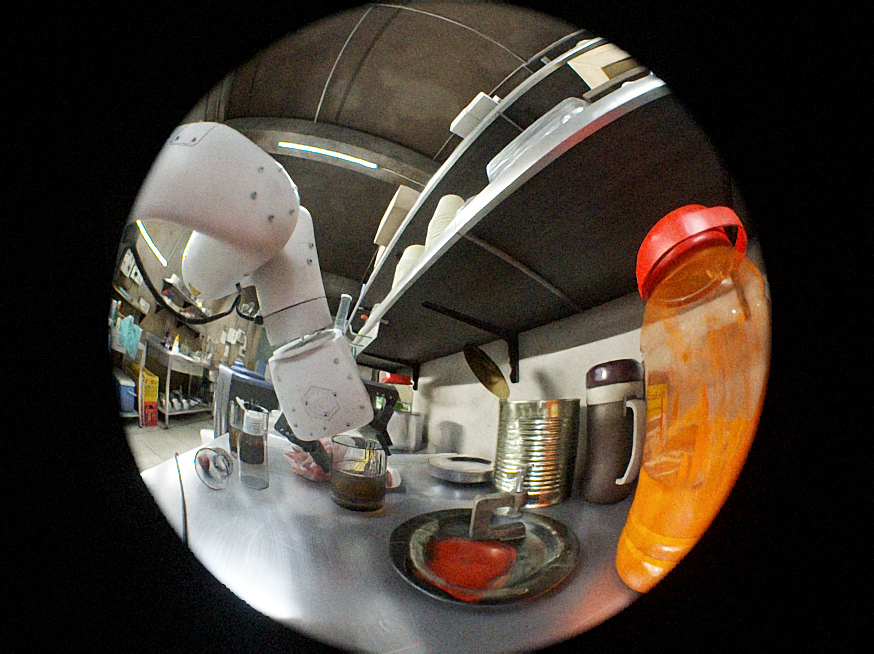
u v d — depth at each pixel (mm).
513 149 198
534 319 499
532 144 174
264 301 149
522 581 70
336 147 1346
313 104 965
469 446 647
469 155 367
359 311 1251
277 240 95
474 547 136
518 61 589
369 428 1021
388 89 1005
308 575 53
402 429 635
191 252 63
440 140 1627
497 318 515
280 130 955
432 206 528
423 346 802
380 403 883
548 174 160
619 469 178
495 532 154
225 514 61
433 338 702
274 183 77
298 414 177
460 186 457
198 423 1243
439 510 215
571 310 432
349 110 1171
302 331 165
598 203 172
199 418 1392
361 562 95
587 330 410
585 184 156
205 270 74
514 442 286
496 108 244
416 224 598
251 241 76
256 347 4879
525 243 268
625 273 271
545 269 315
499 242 275
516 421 297
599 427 230
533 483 241
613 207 168
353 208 2572
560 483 233
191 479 60
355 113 1224
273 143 1052
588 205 180
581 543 102
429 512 207
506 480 270
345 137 1339
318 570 65
